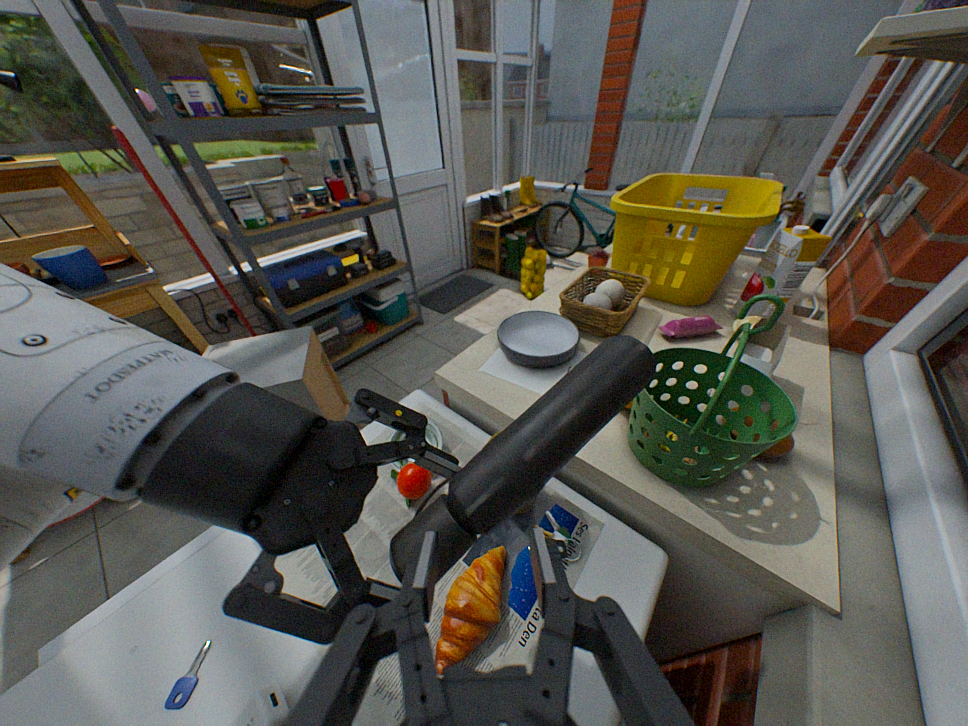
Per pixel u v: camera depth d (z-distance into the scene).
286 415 0.175
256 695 0.284
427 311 2.573
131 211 2.295
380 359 2.091
